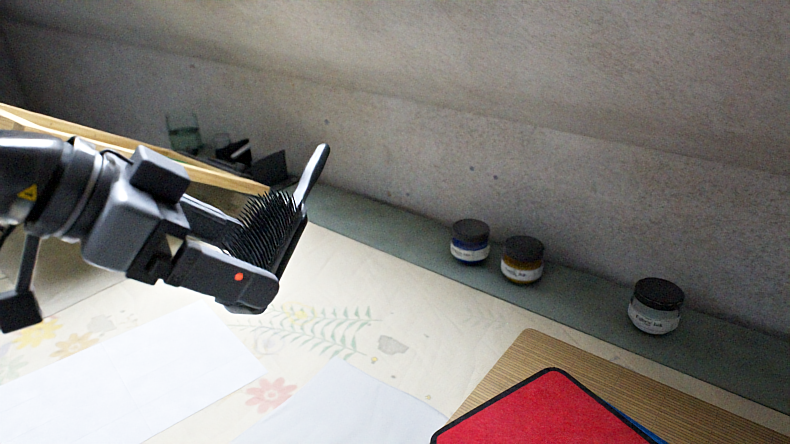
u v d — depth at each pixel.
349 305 0.816
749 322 0.776
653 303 0.721
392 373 0.690
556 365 0.690
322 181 1.254
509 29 0.679
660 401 0.635
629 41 0.598
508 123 0.892
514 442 0.581
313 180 0.539
